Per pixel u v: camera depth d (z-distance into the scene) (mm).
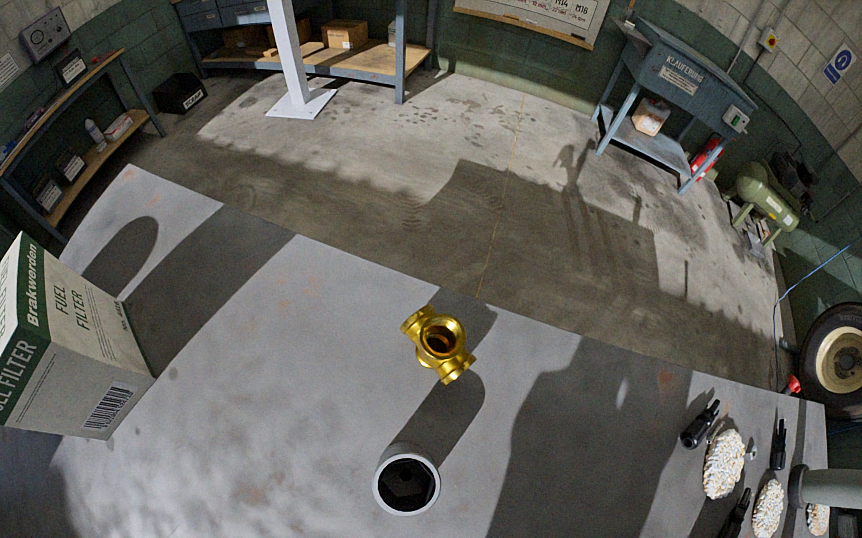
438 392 176
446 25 1770
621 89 1609
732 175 1519
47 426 67
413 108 1761
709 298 1105
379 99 1811
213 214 245
